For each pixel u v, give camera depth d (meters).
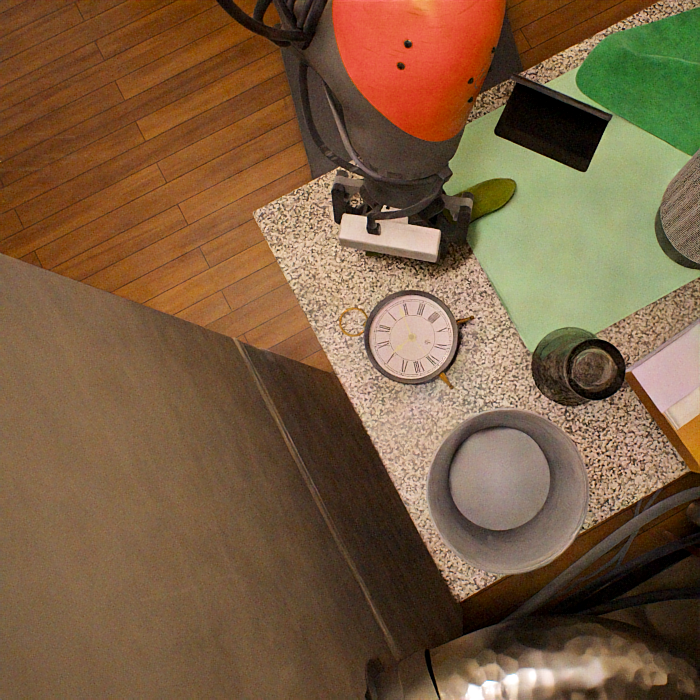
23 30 1.886
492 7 0.549
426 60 0.538
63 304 0.493
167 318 0.695
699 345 0.796
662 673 0.693
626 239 0.860
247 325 1.777
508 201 0.867
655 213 0.864
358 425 1.587
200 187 1.826
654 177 0.870
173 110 1.855
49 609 0.321
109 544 0.394
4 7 1.895
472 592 0.809
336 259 0.862
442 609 1.380
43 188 1.827
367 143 0.643
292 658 0.556
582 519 0.673
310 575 0.706
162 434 0.540
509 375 0.842
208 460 0.603
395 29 0.527
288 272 0.860
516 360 0.845
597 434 0.832
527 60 1.872
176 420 0.581
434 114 0.589
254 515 0.641
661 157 0.874
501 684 0.686
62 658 0.313
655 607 1.424
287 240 0.865
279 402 0.966
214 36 1.883
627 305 0.849
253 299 1.786
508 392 0.839
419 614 1.135
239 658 0.472
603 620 0.734
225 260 1.800
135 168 1.834
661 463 0.828
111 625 0.358
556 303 0.849
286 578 0.636
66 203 1.821
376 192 0.722
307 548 0.743
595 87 0.884
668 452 0.829
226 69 1.870
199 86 1.864
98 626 0.348
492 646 0.708
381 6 0.526
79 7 1.895
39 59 1.875
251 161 1.836
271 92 1.861
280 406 0.960
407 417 0.836
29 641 0.299
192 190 1.825
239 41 1.881
